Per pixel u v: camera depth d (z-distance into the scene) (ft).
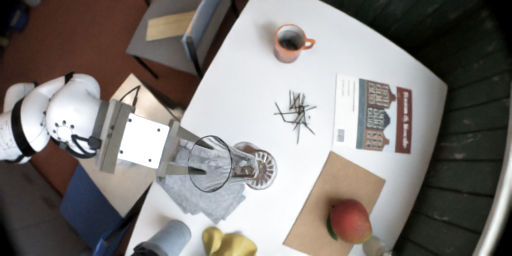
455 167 1.785
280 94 2.223
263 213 2.123
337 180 2.136
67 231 3.401
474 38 1.903
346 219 1.796
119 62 4.769
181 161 1.947
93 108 0.936
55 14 4.960
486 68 1.619
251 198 2.136
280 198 2.136
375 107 2.204
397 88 2.224
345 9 3.746
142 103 2.538
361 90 2.220
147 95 2.546
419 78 2.248
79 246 3.284
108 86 4.718
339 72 2.246
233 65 2.249
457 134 1.942
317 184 2.133
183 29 3.254
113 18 4.886
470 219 1.289
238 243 1.994
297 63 2.252
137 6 4.907
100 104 0.983
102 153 0.837
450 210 1.604
